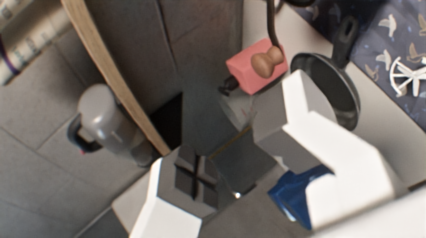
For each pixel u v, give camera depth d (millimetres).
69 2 206
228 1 733
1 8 160
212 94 1058
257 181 3179
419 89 508
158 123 825
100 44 283
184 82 863
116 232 1247
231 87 730
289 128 66
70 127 434
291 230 3031
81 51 463
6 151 390
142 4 519
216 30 793
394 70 527
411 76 432
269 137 70
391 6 445
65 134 563
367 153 51
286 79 77
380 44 514
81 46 455
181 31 684
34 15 238
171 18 621
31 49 252
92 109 449
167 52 700
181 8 622
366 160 50
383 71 550
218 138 1428
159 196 80
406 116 577
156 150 763
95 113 449
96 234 1067
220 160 1711
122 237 1364
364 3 482
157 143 566
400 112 584
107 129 470
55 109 488
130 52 591
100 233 1097
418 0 401
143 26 568
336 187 50
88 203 854
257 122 73
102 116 452
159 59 694
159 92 796
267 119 72
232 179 2301
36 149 489
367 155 51
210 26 759
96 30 264
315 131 61
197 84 930
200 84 944
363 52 559
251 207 3051
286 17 675
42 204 609
